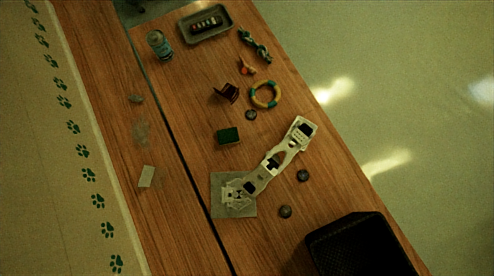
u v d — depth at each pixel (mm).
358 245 677
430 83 1668
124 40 892
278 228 699
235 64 851
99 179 669
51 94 654
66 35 900
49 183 499
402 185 1480
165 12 1871
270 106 783
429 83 1669
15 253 379
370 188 726
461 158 1521
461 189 1469
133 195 735
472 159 1519
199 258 683
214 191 721
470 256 1370
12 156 454
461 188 1471
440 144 1548
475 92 1644
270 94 817
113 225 629
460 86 1658
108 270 537
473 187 1472
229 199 645
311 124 738
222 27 892
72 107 718
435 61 1715
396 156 1530
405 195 1463
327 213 708
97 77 850
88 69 859
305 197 722
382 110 1618
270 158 540
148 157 767
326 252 673
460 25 1793
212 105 809
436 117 1599
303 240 689
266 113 798
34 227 427
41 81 642
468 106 1617
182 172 752
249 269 670
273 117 794
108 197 668
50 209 474
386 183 1484
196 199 729
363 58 1732
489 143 1546
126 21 1852
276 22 1829
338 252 672
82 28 908
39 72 654
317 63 1725
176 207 723
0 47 571
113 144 781
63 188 528
